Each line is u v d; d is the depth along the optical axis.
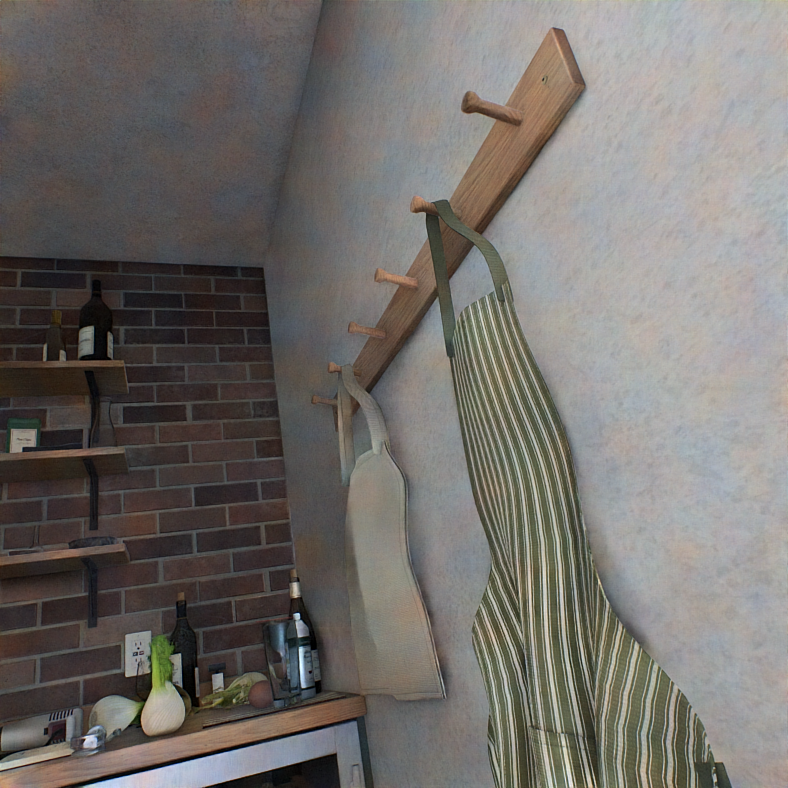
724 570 0.446
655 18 0.491
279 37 1.508
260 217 2.116
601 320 0.562
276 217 2.094
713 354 0.449
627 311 0.530
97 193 1.882
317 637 1.702
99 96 1.573
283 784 1.591
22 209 1.890
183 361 2.121
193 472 1.976
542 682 0.554
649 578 0.516
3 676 1.599
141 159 1.788
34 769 1.067
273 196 2.030
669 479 0.492
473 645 0.693
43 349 1.982
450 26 0.828
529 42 0.656
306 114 1.632
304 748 1.224
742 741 0.436
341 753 1.242
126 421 1.974
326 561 1.577
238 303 2.286
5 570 1.585
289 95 1.671
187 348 2.146
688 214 0.466
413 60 0.950
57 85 1.524
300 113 1.699
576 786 0.518
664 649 0.503
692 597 0.474
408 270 0.949
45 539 1.761
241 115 1.705
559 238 0.617
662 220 0.490
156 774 1.129
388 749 1.163
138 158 1.783
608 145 0.546
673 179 0.479
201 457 2.003
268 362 2.229
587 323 0.581
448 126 0.843
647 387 0.511
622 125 0.529
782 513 0.402
